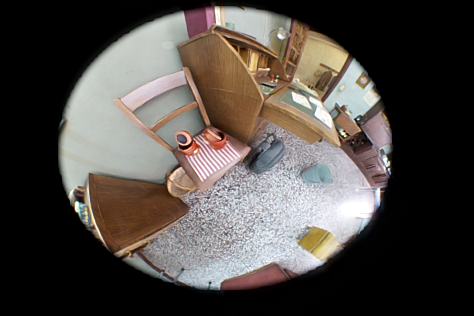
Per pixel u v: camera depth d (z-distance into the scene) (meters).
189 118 0.586
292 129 0.275
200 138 0.504
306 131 0.232
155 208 0.333
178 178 0.773
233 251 0.348
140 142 0.368
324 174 0.564
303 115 0.204
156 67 0.169
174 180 0.717
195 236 0.463
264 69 0.481
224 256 0.303
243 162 0.896
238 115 0.391
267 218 0.556
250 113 0.334
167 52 0.133
